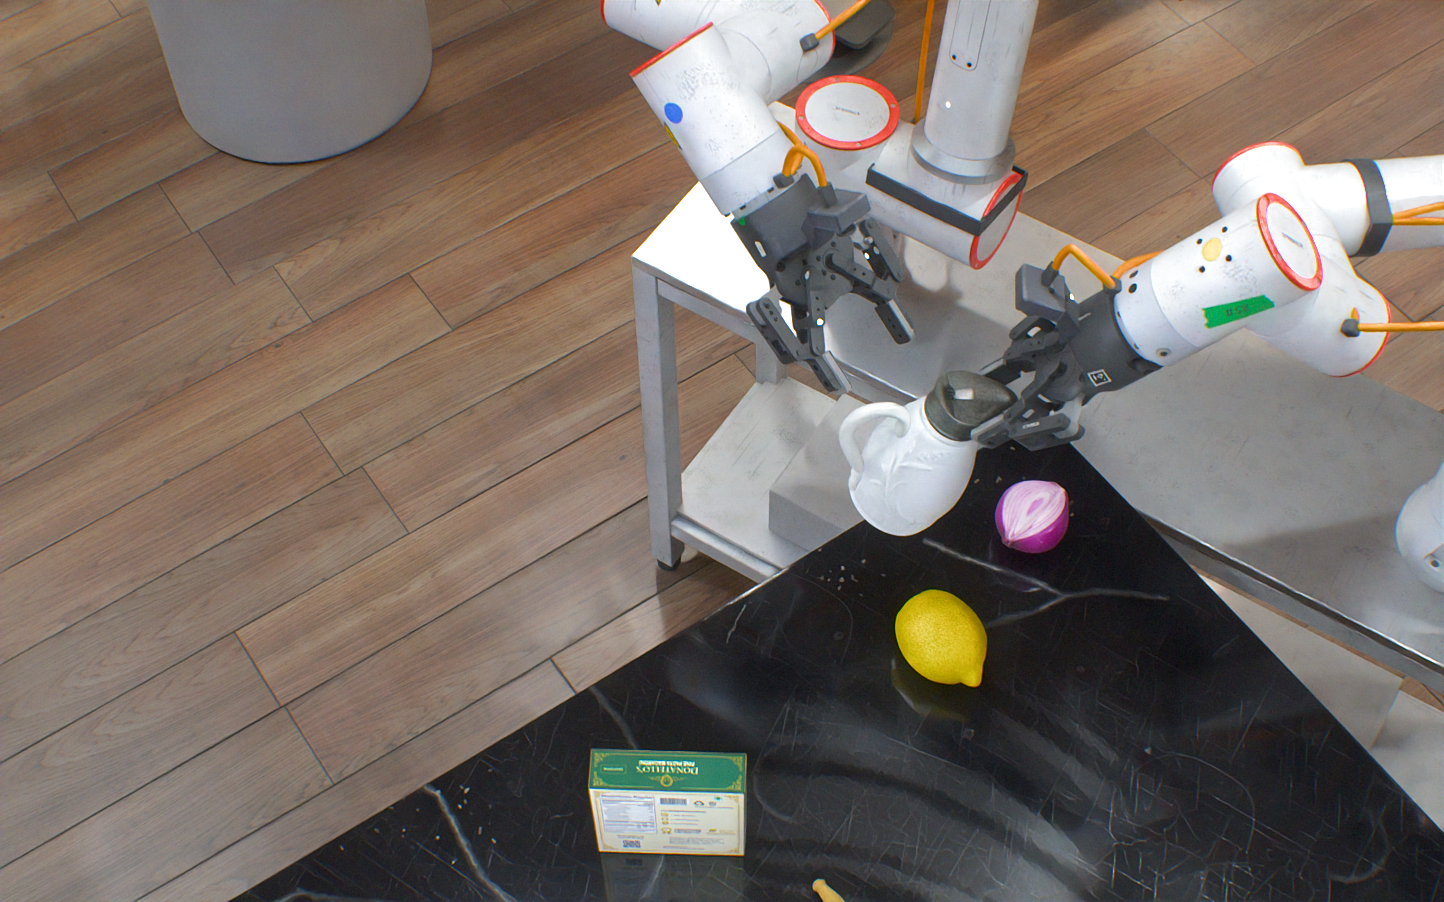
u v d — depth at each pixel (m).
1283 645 2.432
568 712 1.718
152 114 3.356
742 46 1.501
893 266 1.562
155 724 2.637
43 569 2.787
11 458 2.907
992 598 1.790
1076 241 2.257
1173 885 1.618
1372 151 3.314
